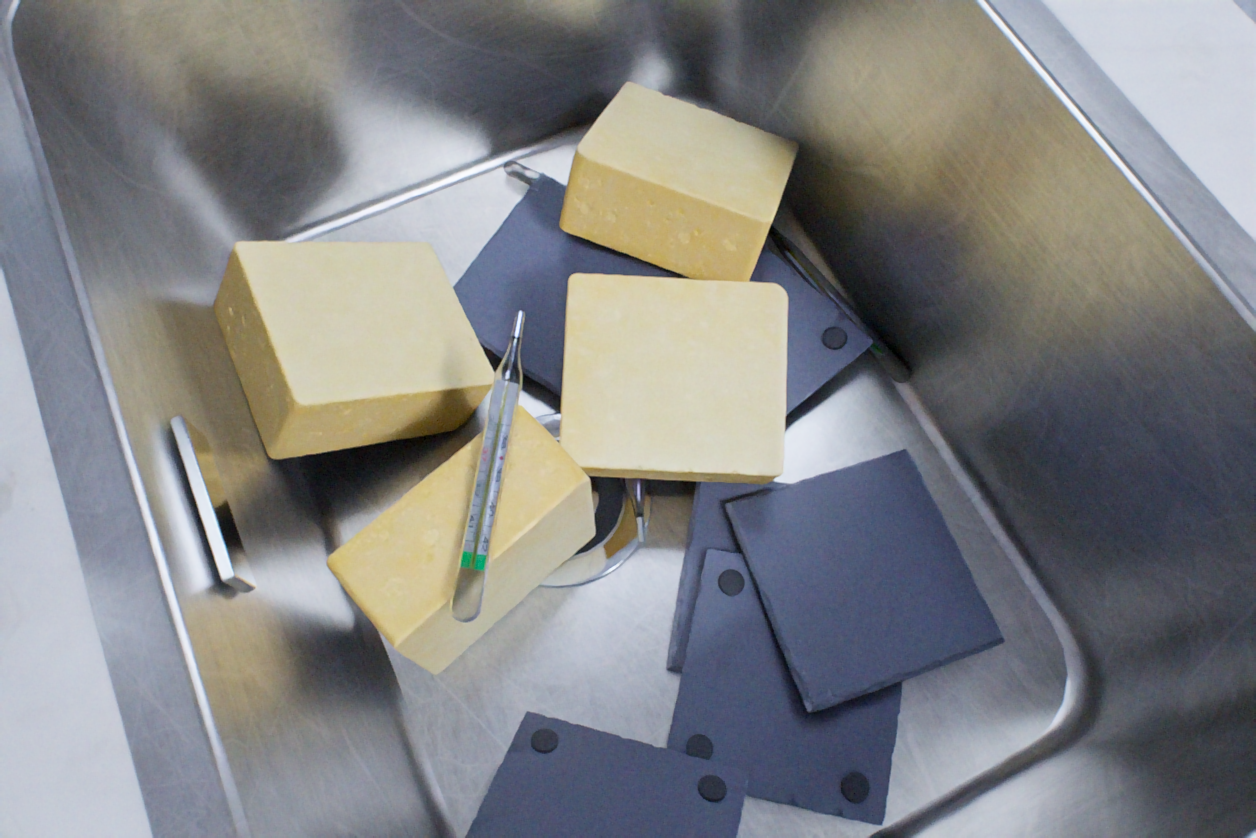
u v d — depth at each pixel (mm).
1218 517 326
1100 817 294
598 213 452
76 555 251
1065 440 386
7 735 233
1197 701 343
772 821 401
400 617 347
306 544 402
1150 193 302
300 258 420
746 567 430
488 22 455
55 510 256
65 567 250
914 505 439
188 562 266
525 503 364
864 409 479
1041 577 440
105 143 378
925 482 463
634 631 433
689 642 419
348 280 428
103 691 238
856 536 431
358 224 520
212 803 226
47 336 276
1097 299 338
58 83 351
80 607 246
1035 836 308
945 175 390
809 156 485
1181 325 308
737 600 425
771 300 415
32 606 246
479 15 449
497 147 530
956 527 454
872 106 417
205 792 227
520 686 422
